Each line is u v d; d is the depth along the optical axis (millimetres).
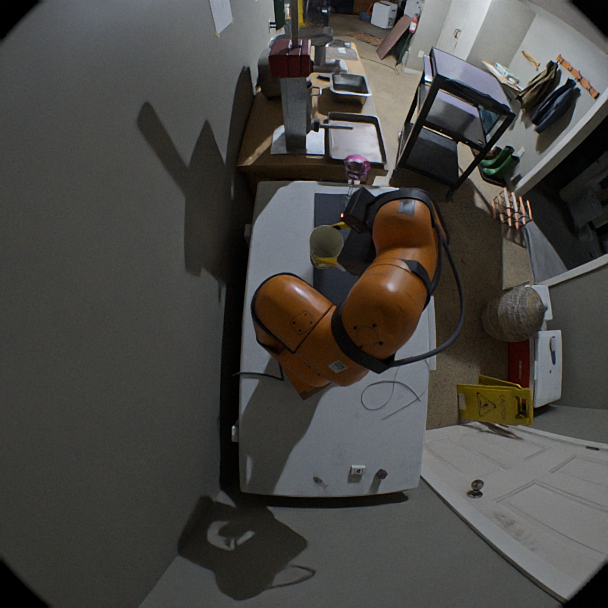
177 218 507
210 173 659
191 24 295
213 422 742
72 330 228
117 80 201
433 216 307
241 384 727
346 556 403
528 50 758
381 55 2401
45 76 73
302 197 861
